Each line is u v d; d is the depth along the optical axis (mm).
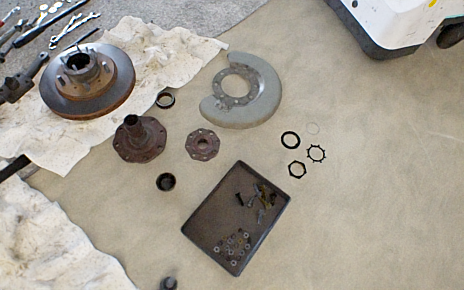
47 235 673
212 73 979
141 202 743
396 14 867
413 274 713
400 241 754
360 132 919
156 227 716
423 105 1006
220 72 962
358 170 850
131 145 799
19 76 880
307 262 708
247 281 674
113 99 839
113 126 837
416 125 957
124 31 1025
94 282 604
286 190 798
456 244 762
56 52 959
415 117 974
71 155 779
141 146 799
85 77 814
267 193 784
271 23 1137
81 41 990
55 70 873
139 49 955
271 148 859
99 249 676
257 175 792
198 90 938
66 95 824
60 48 969
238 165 816
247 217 747
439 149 917
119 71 892
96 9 1083
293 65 1034
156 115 877
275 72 976
